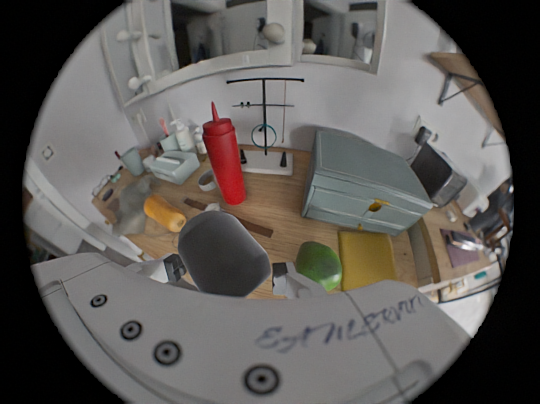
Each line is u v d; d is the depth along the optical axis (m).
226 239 0.079
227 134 0.175
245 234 0.092
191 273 0.069
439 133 0.188
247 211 0.284
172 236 0.243
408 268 0.174
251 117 0.397
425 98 0.154
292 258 0.219
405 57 0.106
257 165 0.364
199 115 0.415
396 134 0.286
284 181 0.341
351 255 0.212
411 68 0.119
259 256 0.080
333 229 0.251
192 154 0.359
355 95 0.258
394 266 0.183
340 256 0.212
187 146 0.407
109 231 0.456
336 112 0.316
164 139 0.376
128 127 0.472
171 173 0.315
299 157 0.413
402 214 0.173
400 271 0.175
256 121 0.405
